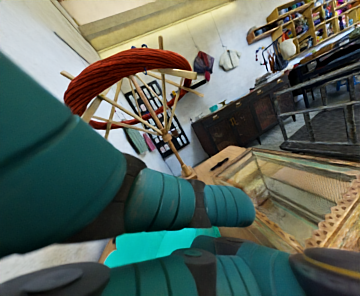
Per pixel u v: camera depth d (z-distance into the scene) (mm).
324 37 2231
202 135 1663
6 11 425
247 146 1816
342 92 1879
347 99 1599
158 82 1821
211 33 1934
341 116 978
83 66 841
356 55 1262
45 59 486
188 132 2049
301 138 976
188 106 1990
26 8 557
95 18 1395
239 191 62
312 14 2117
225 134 1458
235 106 1443
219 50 2004
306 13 2086
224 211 52
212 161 453
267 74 1608
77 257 241
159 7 1433
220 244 58
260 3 2086
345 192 91
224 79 2095
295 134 1075
